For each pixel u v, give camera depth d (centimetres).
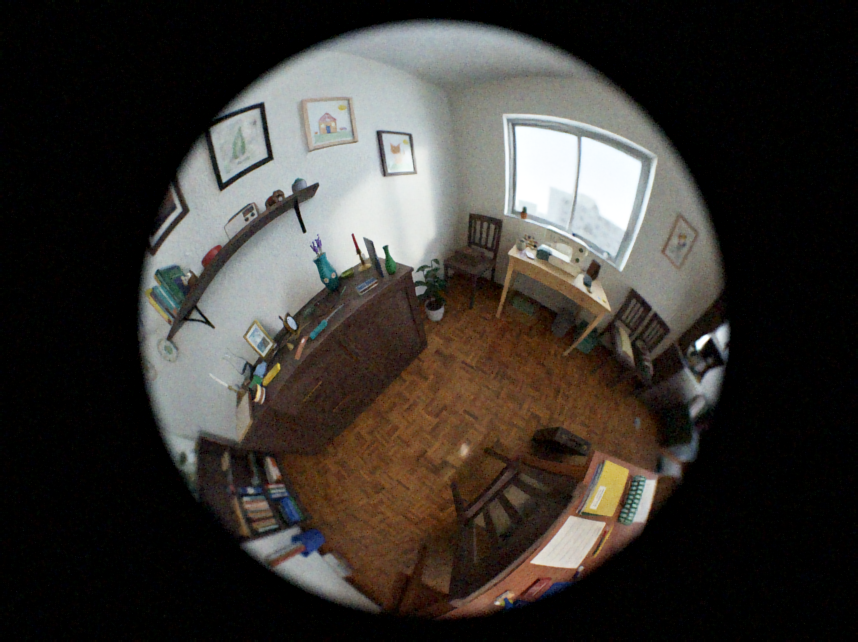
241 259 20.3
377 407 101.1
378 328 74.0
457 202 133.0
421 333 111.8
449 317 156.5
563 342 117.0
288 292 55.3
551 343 119.6
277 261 41.8
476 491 48.7
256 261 29.6
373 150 43.3
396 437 84.5
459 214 145.2
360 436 83.0
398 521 29.5
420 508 40.9
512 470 33.9
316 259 52.7
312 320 54.0
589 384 78.2
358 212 68.8
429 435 85.2
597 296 58.2
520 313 135.1
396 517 32.6
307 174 27.6
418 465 68.8
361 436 83.1
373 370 84.4
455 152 82.0
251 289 31.8
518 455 62.1
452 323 150.9
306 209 41.4
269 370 36.9
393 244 105.5
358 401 83.4
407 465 68.7
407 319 90.7
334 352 55.8
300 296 63.6
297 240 47.1
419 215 108.1
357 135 27.1
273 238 33.6
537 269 86.6
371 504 39.1
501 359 119.2
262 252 31.1
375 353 80.0
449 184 108.7
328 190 44.4
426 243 133.3
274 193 16.4
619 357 48.4
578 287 65.8
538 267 82.9
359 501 38.9
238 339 27.6
